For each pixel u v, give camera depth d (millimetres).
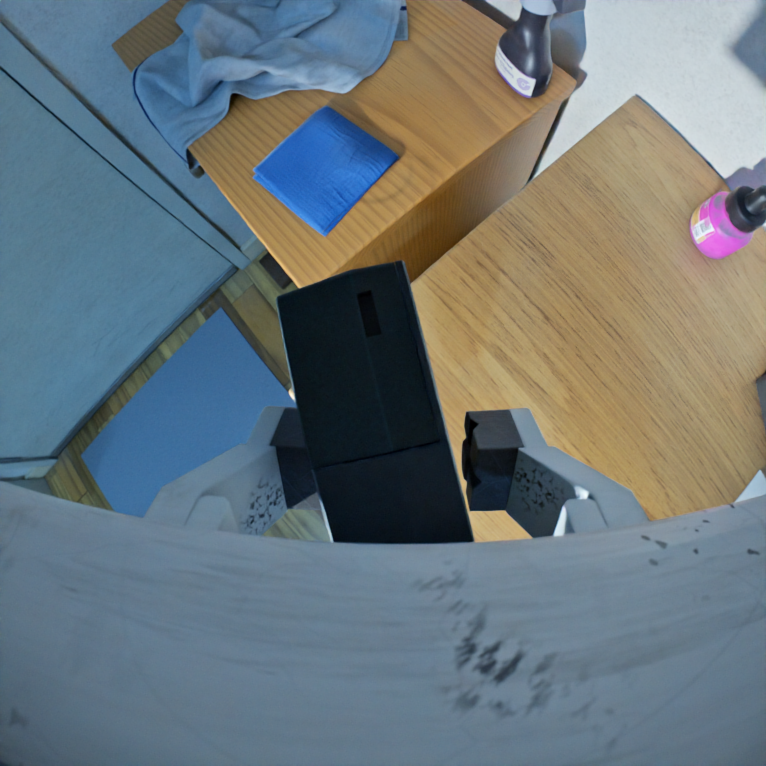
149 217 805
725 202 272
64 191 582
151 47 419
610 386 298
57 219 609
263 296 1224
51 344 811
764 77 223
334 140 365
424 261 555
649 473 283
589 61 370
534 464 77
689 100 304
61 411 1016
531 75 340
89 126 520
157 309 1074
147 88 381
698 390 293
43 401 916
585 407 296
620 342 304
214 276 1177
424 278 321
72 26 384
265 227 357
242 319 1213
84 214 655
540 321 310
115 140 582
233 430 1145
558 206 328
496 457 82
